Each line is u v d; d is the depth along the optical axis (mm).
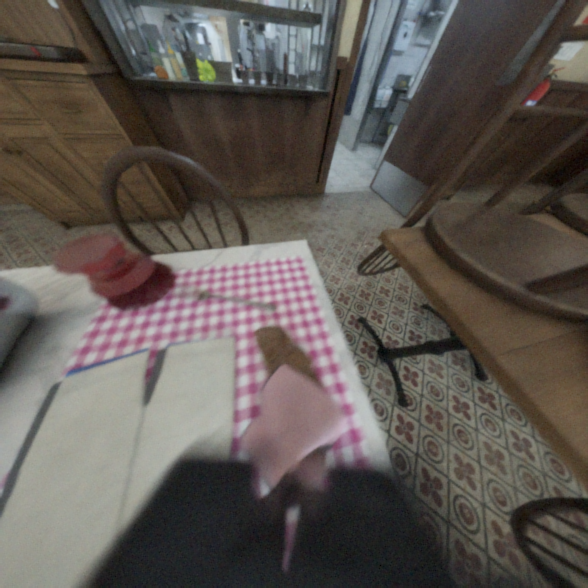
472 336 255
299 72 3289
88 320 232
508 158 2264
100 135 976
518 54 939
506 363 226
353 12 1031
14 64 722
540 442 726
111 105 913
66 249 182
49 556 118
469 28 1104
